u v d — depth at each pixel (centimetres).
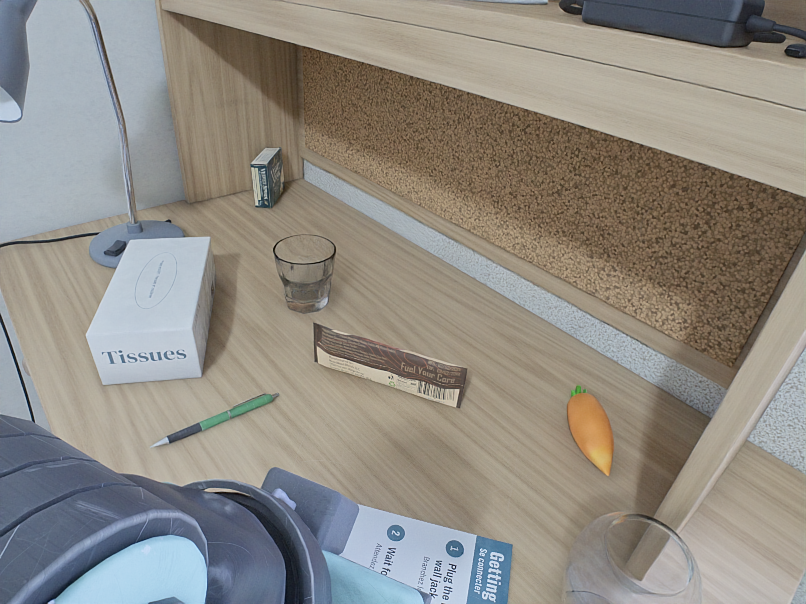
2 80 49.1
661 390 63.5
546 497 49.5
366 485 49.4
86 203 90.0
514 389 62.0
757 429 56.7
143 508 8.1
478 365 65.2
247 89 96.1
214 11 67.2
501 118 67.6
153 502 8.5
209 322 67.9
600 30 30.8
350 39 48.5
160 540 8.1
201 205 99.0
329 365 62.0
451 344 68.4
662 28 29.7
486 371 64.4
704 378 59.7
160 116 91.6
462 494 49.2
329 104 95.5
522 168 67.7
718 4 27.1
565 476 51.7
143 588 7.5
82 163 86.6
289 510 15.6
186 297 60.6
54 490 7.7
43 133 80.6
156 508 8.3
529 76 35.5
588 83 32.5
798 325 27.4
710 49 26.8
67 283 74.1
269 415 55.9
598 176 59.9
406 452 53.0
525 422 57.6
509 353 67.7
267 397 56.9
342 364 60.9
